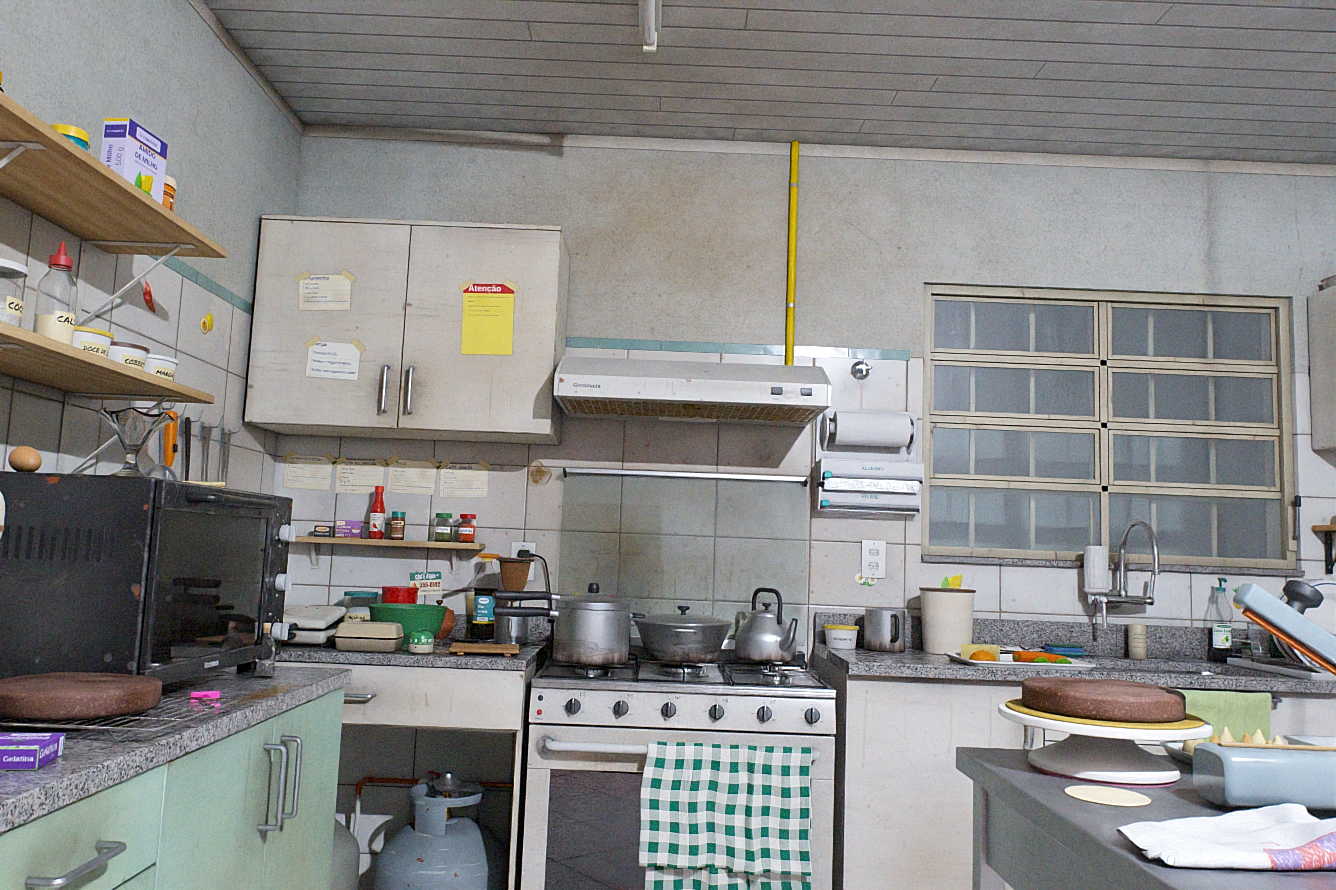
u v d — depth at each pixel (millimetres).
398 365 2887
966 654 2737
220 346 2732
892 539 3138
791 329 3186
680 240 3241
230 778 1504
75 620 1510
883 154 3272
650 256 3235
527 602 3111
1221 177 3273
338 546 3128
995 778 1380
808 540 3136
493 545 3130
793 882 2421
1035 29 2526
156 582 1525
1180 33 2517
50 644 1506
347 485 3147
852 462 3051
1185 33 2517
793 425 3151
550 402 2877
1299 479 3165
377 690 2513
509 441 3109
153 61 2322
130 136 1906
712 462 3162
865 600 3117
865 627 2971
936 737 2550
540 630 3082
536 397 2878
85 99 2060
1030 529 3270
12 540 1523
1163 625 3096
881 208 3256
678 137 3268
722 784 2412
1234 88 2791
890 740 2549
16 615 1510
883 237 3245
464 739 3065
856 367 3139
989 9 2443
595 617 2562
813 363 3199
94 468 2146
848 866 2514
